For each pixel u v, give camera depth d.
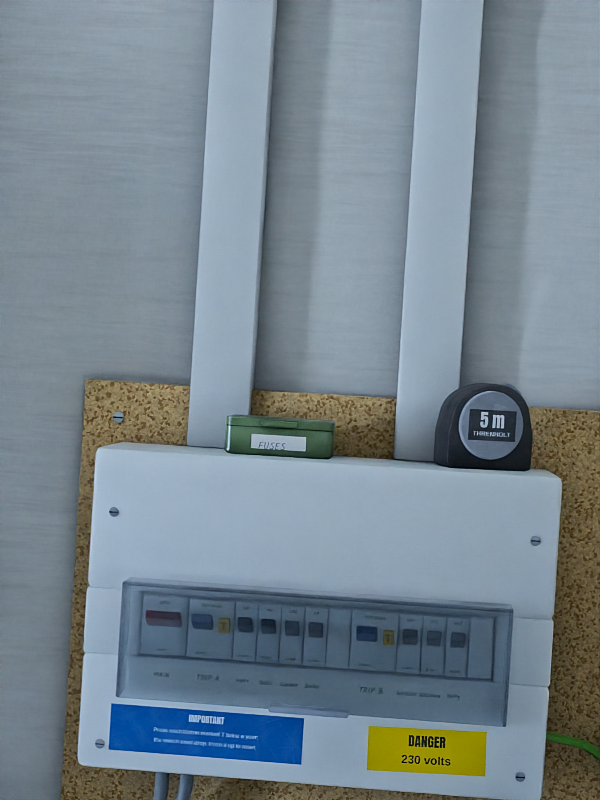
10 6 1.313
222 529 1.194
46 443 1.315
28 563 1.317
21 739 1.319
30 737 1.318
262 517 1.192
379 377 1.294
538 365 1.285
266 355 1.301
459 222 1.258
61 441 1.314
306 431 1.206
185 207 1.304
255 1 1.268
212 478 1.194
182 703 1.198
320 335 1.297
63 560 1.315
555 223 1.283
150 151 1.306
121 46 1.307
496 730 1.181
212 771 1.197
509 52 1.284
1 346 1.317
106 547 1.201
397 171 1.291
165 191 1.305
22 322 1.315
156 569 1.198
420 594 1.184
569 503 1.266
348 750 1.189
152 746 1.199
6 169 1.315
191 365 1.305
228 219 1.272
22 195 1.314
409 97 1.290
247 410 1.273
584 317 1.282
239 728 1.194
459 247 1.259
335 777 1.190
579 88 1.280
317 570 1.189
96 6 1.308
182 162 1.304
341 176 1.295
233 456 1.196
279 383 1.300
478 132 1.286
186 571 1.196
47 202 1.313
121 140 1.308
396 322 1.293
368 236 1.294
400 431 1.263
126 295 1.309
